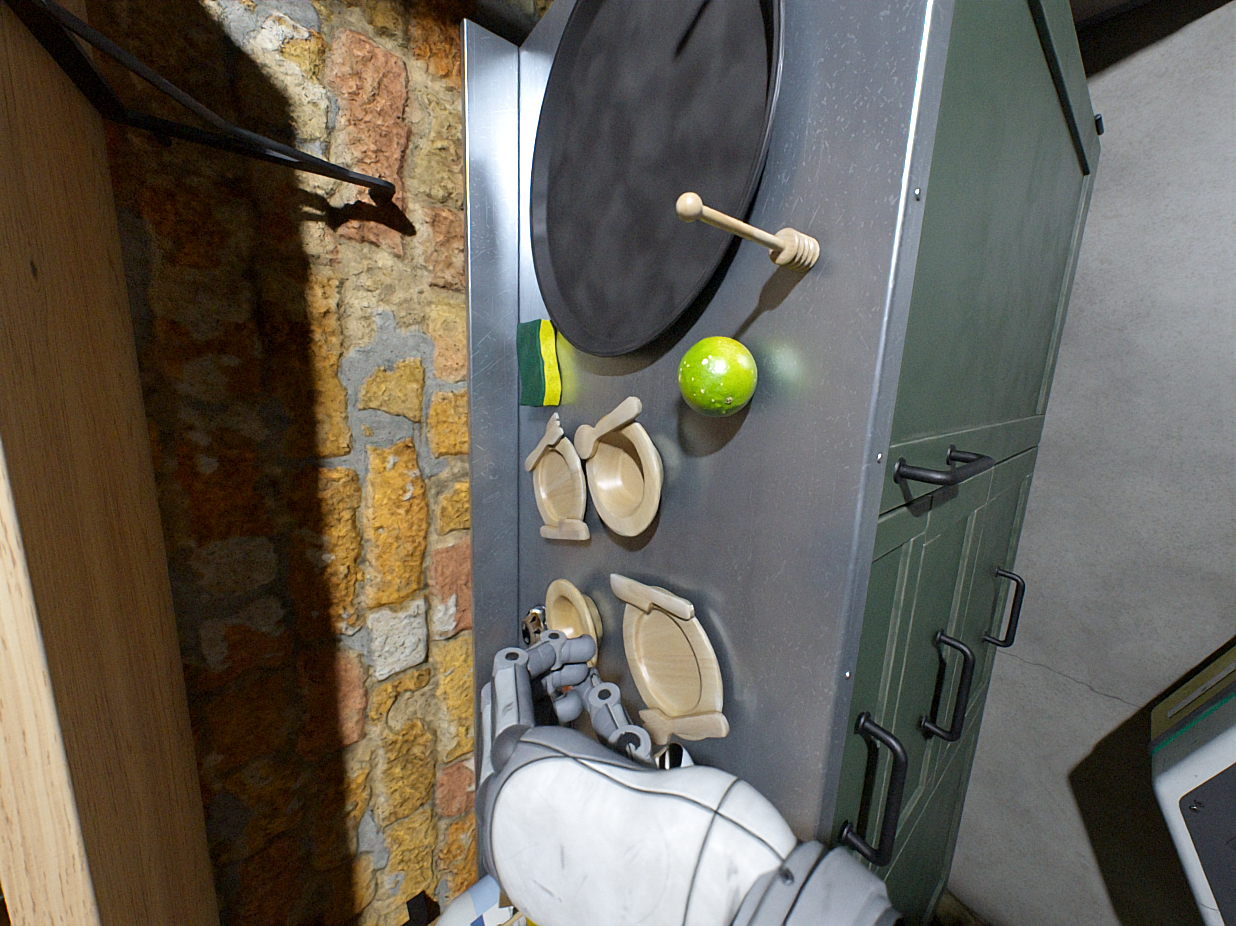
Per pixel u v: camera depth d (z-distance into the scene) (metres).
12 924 0.240
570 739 0.157
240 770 0.535
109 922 0.272
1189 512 0.708
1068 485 0.819
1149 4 0.706
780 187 0.273
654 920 0.123
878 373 0.234
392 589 0.605
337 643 0.582
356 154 0.503
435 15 0.537
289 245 0.484
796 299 0.269
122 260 0.381
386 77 0.511
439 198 0.577
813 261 0.256
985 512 0.562
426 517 0.627
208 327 0.447
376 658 0.609
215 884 0.535
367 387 0.551
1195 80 0.676
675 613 0.353
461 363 0.620
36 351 0.246
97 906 0.261
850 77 0.235
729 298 0.311
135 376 0.389
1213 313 0.677
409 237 0.566
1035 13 0.381
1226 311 0.667
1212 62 0.662
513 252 0.588
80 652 0.265
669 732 0.371
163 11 0.397
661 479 0.374
